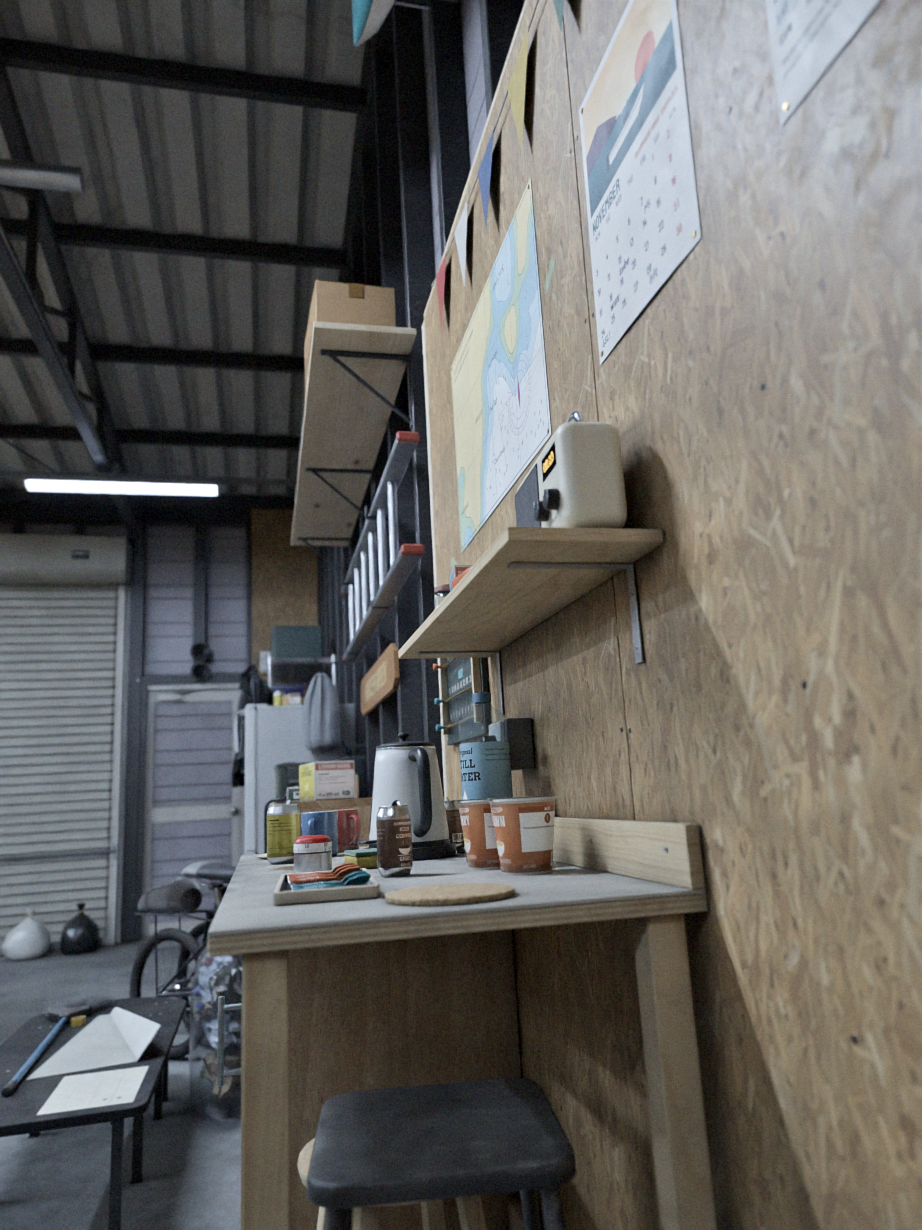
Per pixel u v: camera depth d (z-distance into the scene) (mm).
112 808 6922
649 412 1096
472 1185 935
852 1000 727
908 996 665
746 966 885
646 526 1106
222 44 3709
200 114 4089
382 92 3642
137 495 7301
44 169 3328
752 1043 876
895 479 673
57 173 3339
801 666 791
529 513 1227
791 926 809
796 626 798
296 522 4498
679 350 1017
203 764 7272
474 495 1990
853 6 719
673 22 1029
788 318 808
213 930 842
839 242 738
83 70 3662
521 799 1218
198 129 4140
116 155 4184
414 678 3146
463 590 1241
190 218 4581
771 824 839
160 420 6461
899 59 670
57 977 5536
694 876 959
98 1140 2739
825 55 754
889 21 681
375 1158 989
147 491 6031
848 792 729
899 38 671
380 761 1683
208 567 7643
